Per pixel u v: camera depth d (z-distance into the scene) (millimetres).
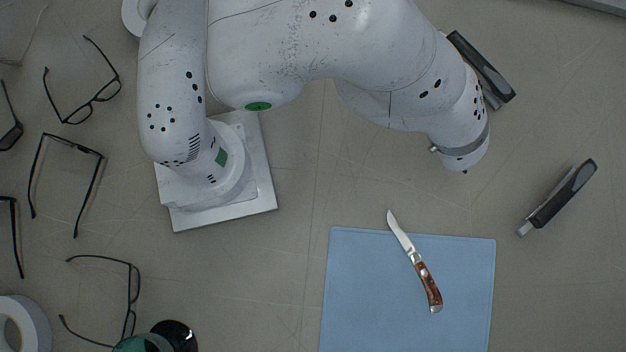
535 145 773
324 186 757
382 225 746
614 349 702
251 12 311
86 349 700
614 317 713
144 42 492
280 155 766
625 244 739
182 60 492
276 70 308
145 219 744
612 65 808
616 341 705
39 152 725
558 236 743
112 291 720
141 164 762
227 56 316
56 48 804
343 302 720
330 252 735
